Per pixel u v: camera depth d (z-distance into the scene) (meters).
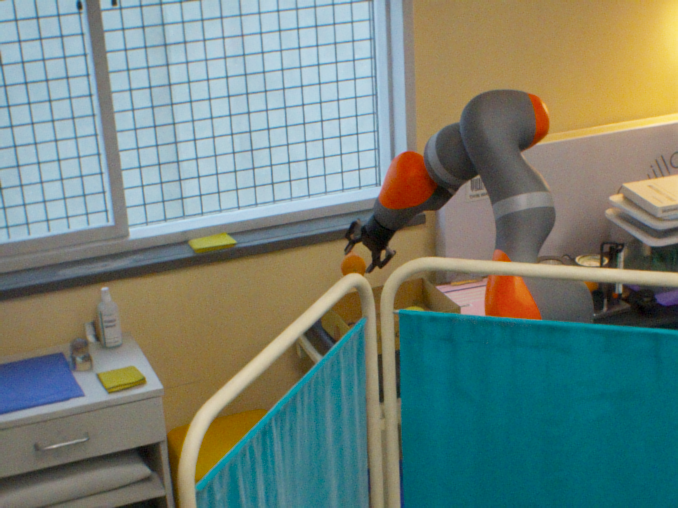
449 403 2.418
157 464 3.743
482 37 3.966
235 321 4.013
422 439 2.452
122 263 3.801
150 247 3.904
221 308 3.978
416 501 2.517
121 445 3.571
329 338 3.764
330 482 2.284
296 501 2.183
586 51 4.125
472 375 2.382
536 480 2.441
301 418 2.146
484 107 2.964
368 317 2.335
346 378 2.292
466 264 2.276
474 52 3.975
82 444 3.524
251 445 1.984
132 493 3.688
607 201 4.265
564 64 4.112
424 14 3.863
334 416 2.271
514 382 2.364
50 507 3.636
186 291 3.911
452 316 2.329
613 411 2.347
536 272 2.251
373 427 2.432
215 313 3.976
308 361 4.170
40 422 3.452
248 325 4.036
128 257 3.841
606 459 2.391
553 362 2.328
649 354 2.280
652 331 2.256
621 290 3.898
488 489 2.475
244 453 1.970
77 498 3.672
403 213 3.363
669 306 3.896
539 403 2.371
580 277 2.236
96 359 3.705
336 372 2.245
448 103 4.007
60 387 3.554
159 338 3.936
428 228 4.151
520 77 4.070
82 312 3.808
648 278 2.211
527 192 2.969
